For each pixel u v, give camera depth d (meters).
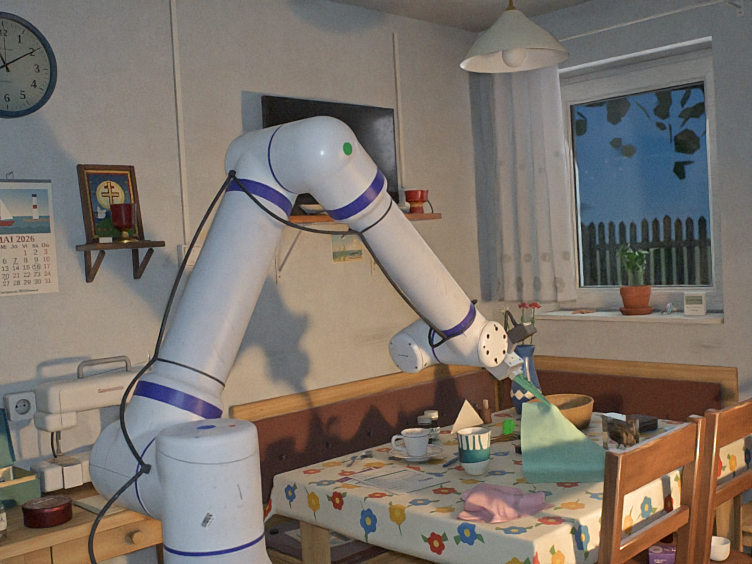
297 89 2.730
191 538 1.232
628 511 1.724
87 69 2.231
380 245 1.594
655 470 1.625
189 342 1.436
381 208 1.558
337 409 2.763
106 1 2.270
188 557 1.237
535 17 3.172
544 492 1.783
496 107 3.128
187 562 1.236
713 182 2.872
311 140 1.457
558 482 1.850
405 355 1.870
